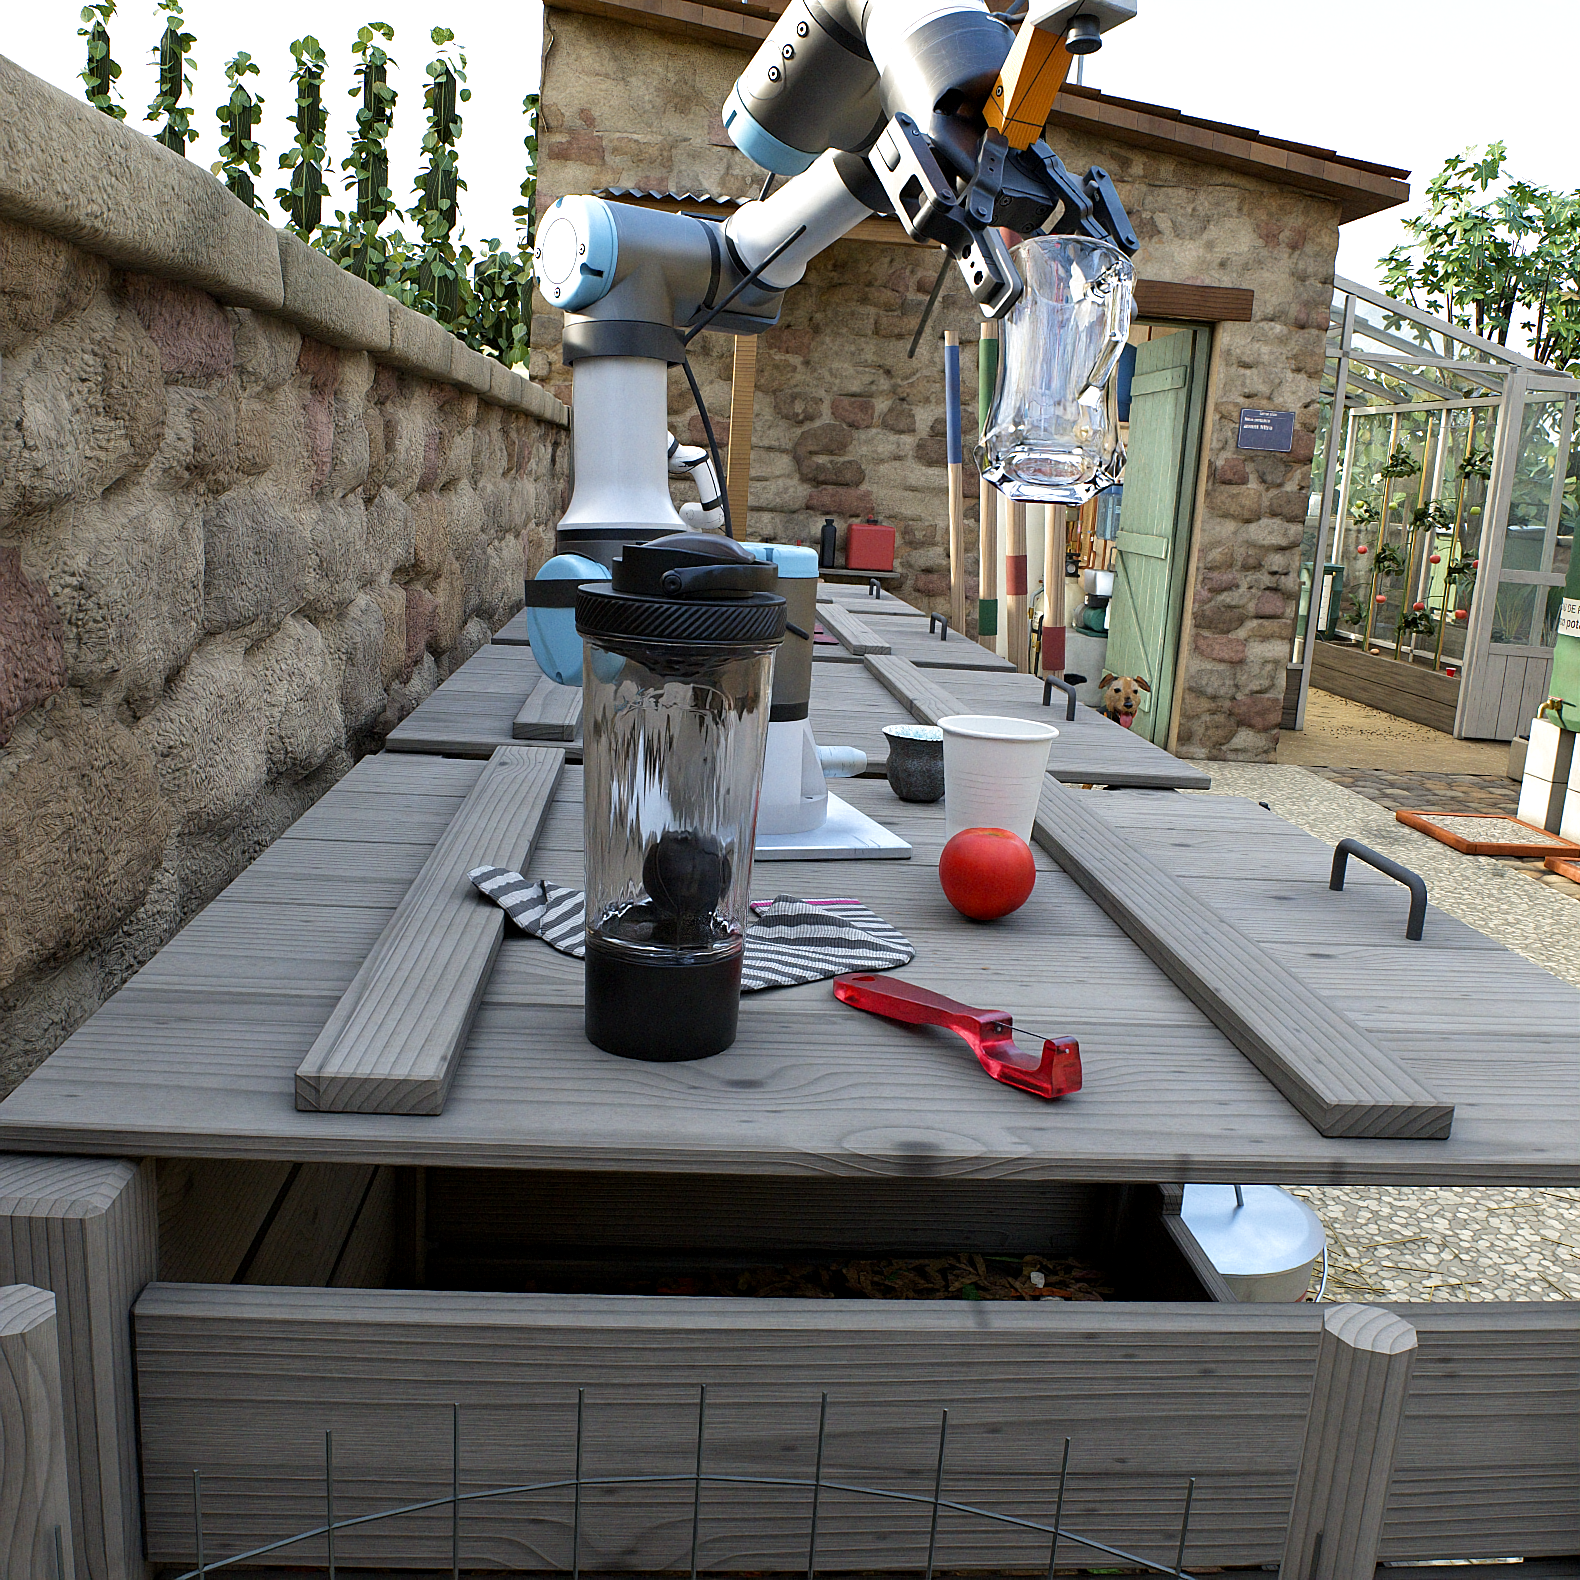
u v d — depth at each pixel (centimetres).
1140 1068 72.4
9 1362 44.0
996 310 67.6
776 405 669.3
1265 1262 171.1
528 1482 62.2
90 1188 57.0
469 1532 62.5
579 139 638.8
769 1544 63.8
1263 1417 64.5
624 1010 69.1
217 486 117.8
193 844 121.9
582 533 100.6
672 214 102.3
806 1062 70.5
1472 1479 66.1
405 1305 60.9
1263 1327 63.7
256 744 135.7
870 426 676.4
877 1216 147.6
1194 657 710.6
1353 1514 49.2
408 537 204.6
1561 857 535.8
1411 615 954.6
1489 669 828.2
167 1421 60.4
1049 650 242.3
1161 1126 65.8
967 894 93.0
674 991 68.6
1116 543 820.5
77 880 92.6
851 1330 61.9
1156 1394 63.8
